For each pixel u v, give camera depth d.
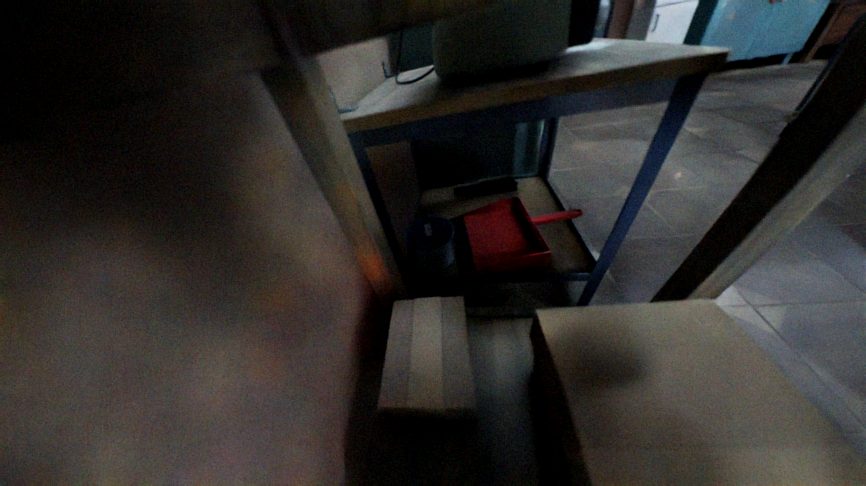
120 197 0.134
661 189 0.975
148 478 0.134
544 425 0.323
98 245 0.124
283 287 0.255
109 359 0.124
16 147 0.099
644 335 0.254
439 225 0.594
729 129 1.216
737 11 1.611
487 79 0.344
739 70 1.861
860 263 0.581
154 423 0.140
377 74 0.596
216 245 0.188
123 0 0.103
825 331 0.496
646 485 0.173
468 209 0.784
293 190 0.280
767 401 0.191
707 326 0.246
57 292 0.109
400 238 0.706
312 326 0.296
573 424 0.213
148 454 0.136
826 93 0.191
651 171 0.335
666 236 0.797
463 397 0.295
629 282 0.699
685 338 0.242
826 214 0.715
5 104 0.072
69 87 0.087
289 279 0.264
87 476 0.111
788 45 1.682
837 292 0.546
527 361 0.389
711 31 1.711
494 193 0.821
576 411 0.218
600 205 0.979
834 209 0.722
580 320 0.281
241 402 0.198
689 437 0.187
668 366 0.228
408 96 0.366
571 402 0.224
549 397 0.279
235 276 0.202
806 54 1.685
